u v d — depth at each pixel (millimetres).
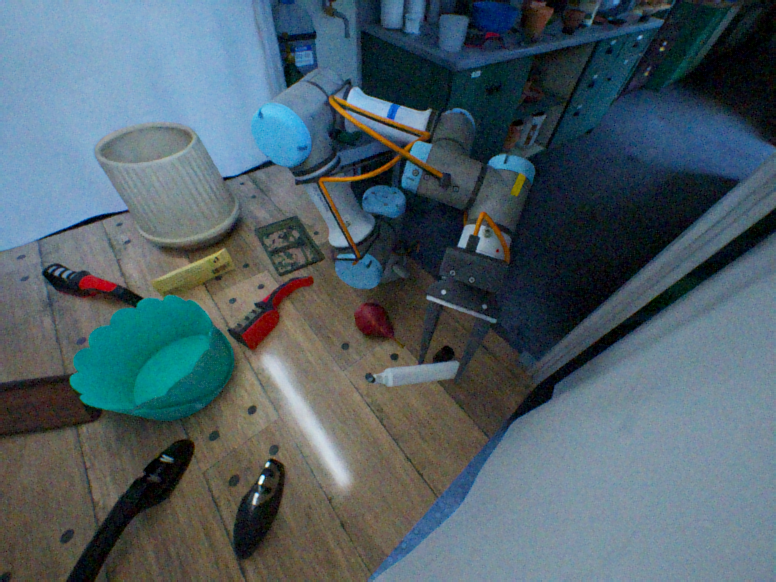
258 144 382
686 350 212
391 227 575
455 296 377
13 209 670
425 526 1008
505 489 331
